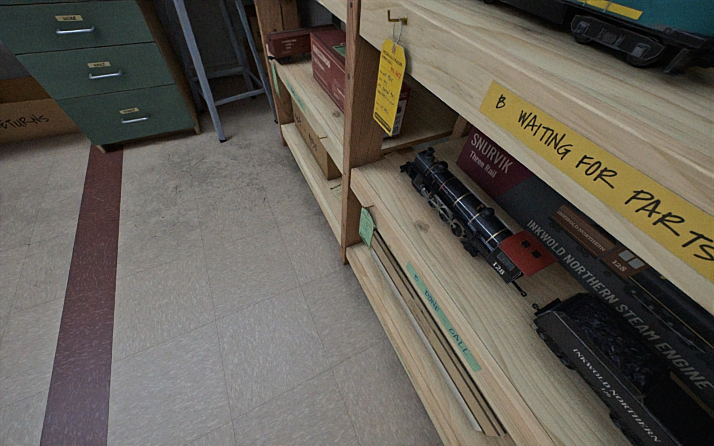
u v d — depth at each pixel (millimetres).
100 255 1024
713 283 156
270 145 1496
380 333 906
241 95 1408
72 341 838
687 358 382
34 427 708
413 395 802
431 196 555
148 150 1411
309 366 833
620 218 187
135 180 1274
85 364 802
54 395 752
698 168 147
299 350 860
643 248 180
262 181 1319
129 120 1273
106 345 837
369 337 896
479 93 257
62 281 953
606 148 181
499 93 238
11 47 970
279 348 860
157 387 777
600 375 340
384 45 352
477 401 577
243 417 746
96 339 845
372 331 909
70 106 1164
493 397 403
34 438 695
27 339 834
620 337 340
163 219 1144
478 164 613
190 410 749
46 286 939
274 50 919
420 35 302
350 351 866
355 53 440
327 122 763
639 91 203
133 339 851
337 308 951
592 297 377
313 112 790
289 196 1268
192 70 1843
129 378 787
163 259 1029
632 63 231
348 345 877
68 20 981
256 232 1130
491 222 453
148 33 1102
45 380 772
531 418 358
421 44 305
